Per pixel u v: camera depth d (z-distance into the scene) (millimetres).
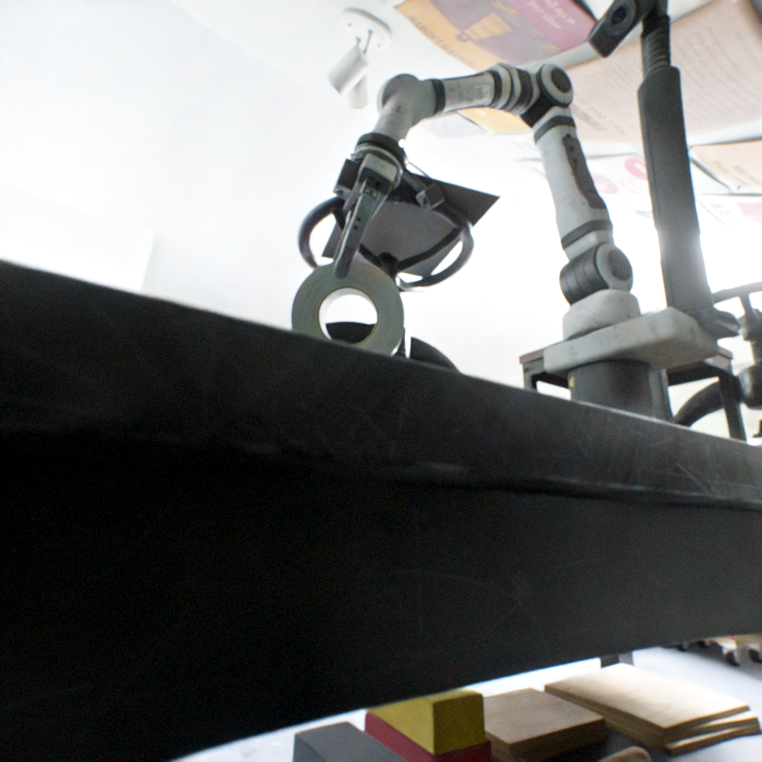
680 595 324
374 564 199
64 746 137
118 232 3449
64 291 118
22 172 2986
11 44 2292
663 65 737
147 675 148
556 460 212
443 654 209
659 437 267
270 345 146
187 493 165
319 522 189
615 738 942
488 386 197
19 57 2335
